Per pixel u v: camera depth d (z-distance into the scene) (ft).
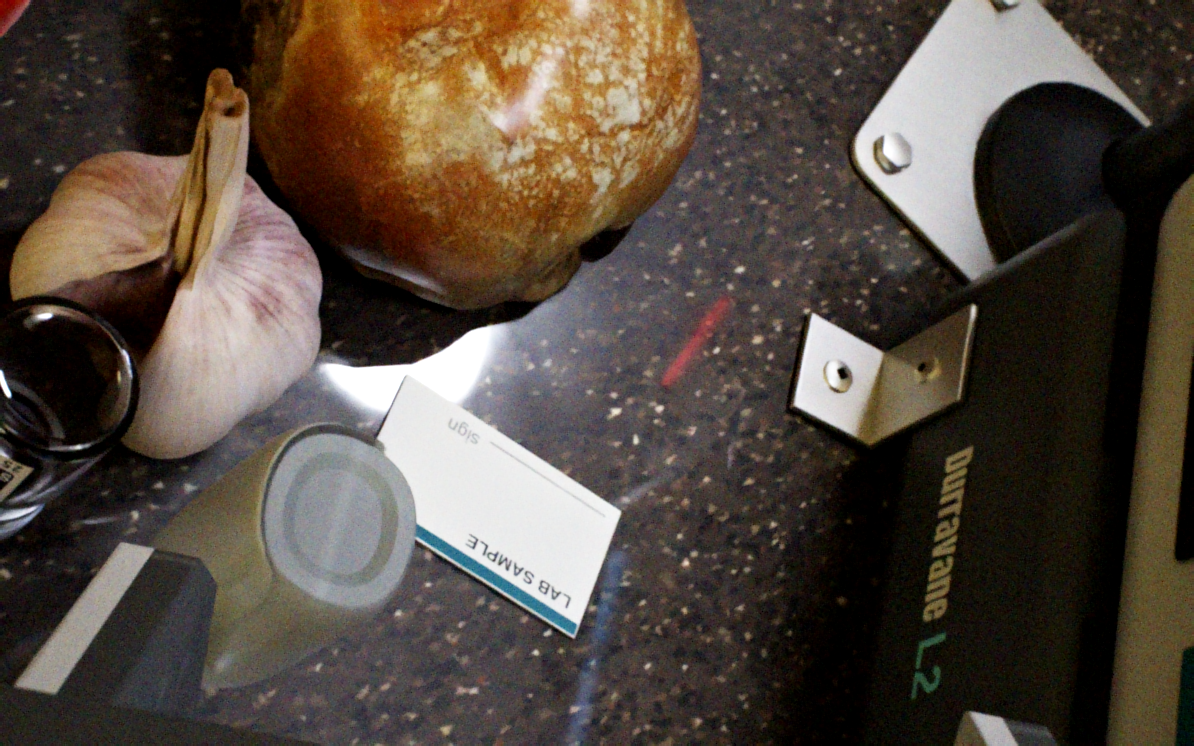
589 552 1.476
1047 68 1.885
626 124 1.391
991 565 1.438
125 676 0.518
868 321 1.689
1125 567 1.339
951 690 1.416
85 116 1.393
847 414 1.633
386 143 1.343
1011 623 1.391
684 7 1.480
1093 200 1.768
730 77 1.700
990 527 1.458
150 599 0.575
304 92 1.361
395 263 1.407
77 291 1.250
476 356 1.487
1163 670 1.255
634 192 1.445
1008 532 1.437
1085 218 1.537
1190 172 1.716
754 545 1.556
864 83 1.775
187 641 0.570
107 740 0.400
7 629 1.254
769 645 1.533
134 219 1.252
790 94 1.728
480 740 1.388
